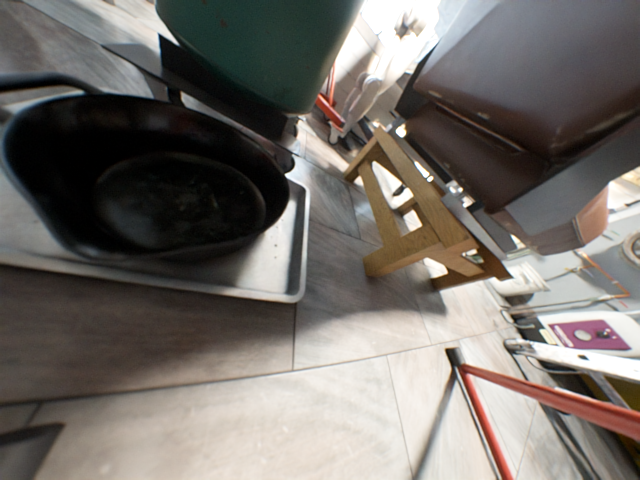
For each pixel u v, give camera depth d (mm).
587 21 174
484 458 346
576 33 181
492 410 467
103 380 136
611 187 1231
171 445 139
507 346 843
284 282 300
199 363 180
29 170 120
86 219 155
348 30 300
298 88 325
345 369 278
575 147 182
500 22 266
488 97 270
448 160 401
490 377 335
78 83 176
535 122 210
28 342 123
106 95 186
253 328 233
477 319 828
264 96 306
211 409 166
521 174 266
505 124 247
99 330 150
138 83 348
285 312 274
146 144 251
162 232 222
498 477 338
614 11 156
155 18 563
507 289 1414
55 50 270
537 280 1262
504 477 323
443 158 416
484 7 297
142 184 238
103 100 184
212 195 302
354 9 266
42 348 126
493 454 347
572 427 844
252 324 235
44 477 100
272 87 299
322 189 582
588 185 199
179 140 284
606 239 1192
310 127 901
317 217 474
